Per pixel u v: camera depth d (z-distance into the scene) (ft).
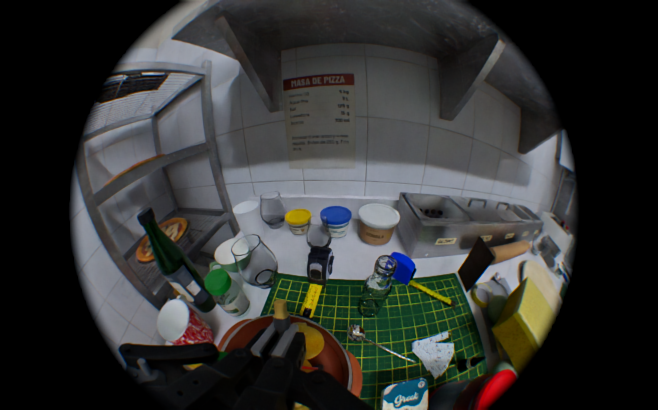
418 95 1.019
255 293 0.938
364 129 1.303
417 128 1.199
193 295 0.627
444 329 0.567
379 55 0.872
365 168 1.501
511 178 1.096
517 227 0.795
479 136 1.029
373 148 1.385
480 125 0.957
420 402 0.183
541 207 0.990
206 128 1.284
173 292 1.653
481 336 0.399
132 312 0.733
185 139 1.482
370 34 0.645
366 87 1.085
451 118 0.962
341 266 1.162
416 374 0.386
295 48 0.911
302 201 1.701
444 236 0.994
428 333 0.584
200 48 0.743
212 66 0.953
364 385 0.403
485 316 0.495
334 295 0.928
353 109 1.210
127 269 0.418
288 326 0.254
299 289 0.975
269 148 1.504
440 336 0.518
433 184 1.458
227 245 1.167
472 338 0.421
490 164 1.139
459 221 0.944
